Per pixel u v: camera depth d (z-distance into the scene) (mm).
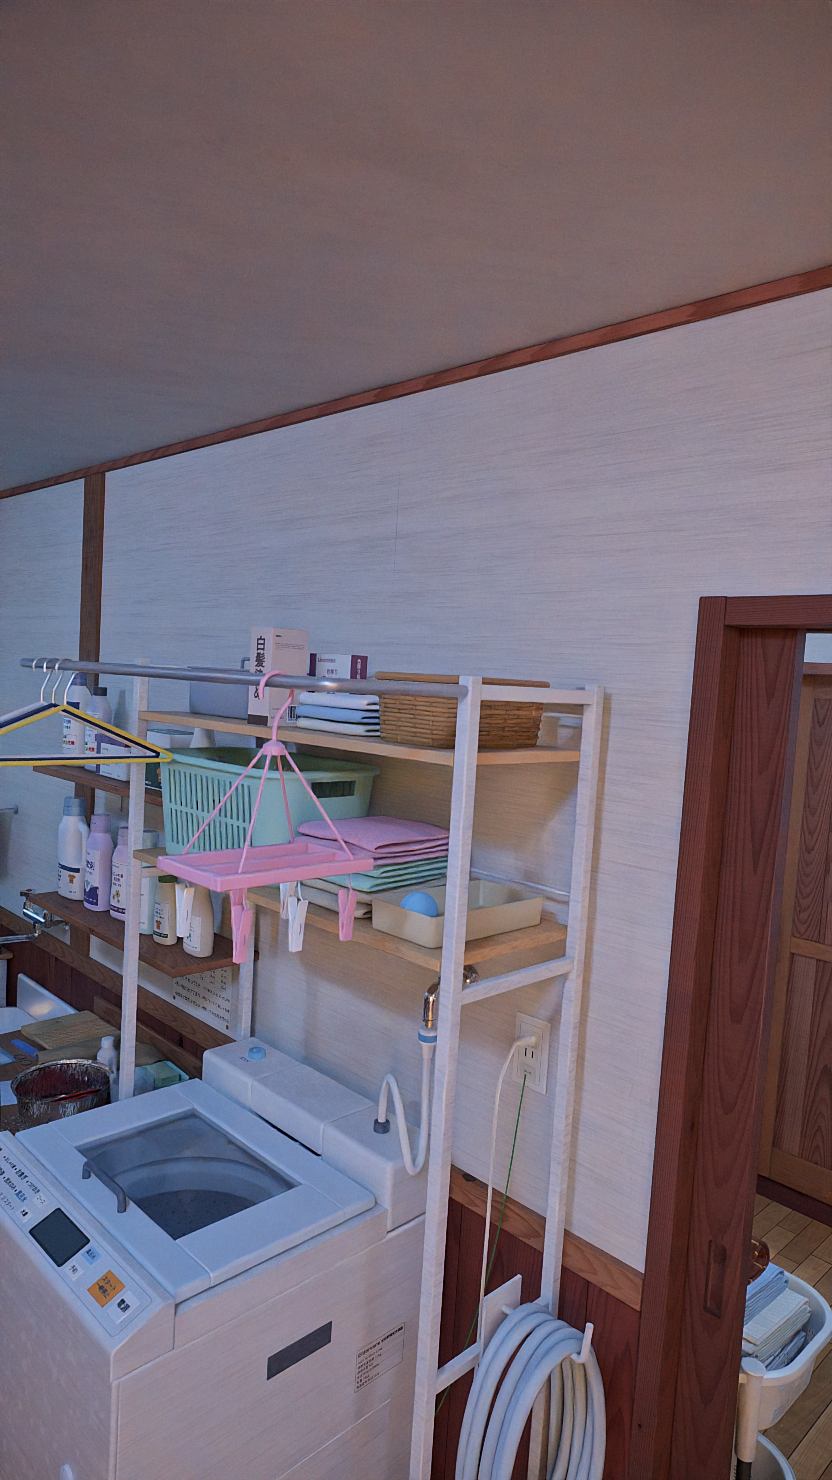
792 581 1191
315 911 1389
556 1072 1470
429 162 969
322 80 846
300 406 1888
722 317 1256
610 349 1384
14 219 1151
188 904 1063
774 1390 1448
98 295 1375
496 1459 1178
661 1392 1332
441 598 1640
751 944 1281
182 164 1001
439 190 1023
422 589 1674
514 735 1415
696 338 1284
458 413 1606
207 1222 1750
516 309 1335
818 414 1166
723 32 754
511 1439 1144
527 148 933
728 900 1305
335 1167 1564
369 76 836
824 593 1163
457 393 1608
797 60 782
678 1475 1371
